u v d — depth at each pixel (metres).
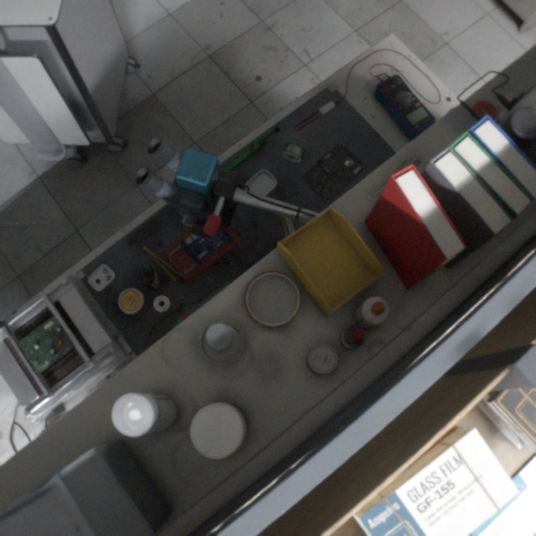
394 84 1.487
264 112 2.369
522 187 0.711
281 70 2.420
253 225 1.431
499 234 0.891
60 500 0.649
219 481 0.798
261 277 0.865
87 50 1.811
